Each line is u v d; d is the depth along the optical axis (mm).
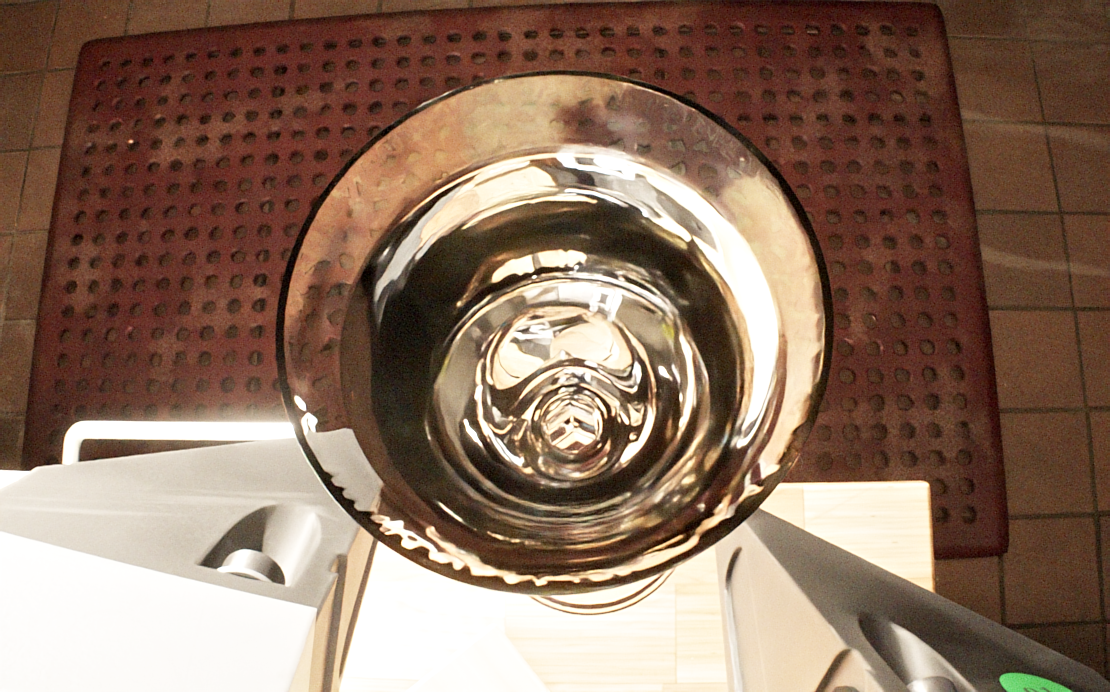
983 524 1232
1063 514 1239
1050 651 91
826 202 1352
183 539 73
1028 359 1291
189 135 1451
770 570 106
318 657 71
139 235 1422
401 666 400
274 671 58
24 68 1527
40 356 1390
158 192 1432
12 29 1549
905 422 1271
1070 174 1351
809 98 1391
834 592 98
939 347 1291
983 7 1425
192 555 71
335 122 1436
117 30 1527
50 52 1530
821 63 1404
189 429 565
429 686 387
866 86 1390
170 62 1502
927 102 1378
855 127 1376
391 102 1437
